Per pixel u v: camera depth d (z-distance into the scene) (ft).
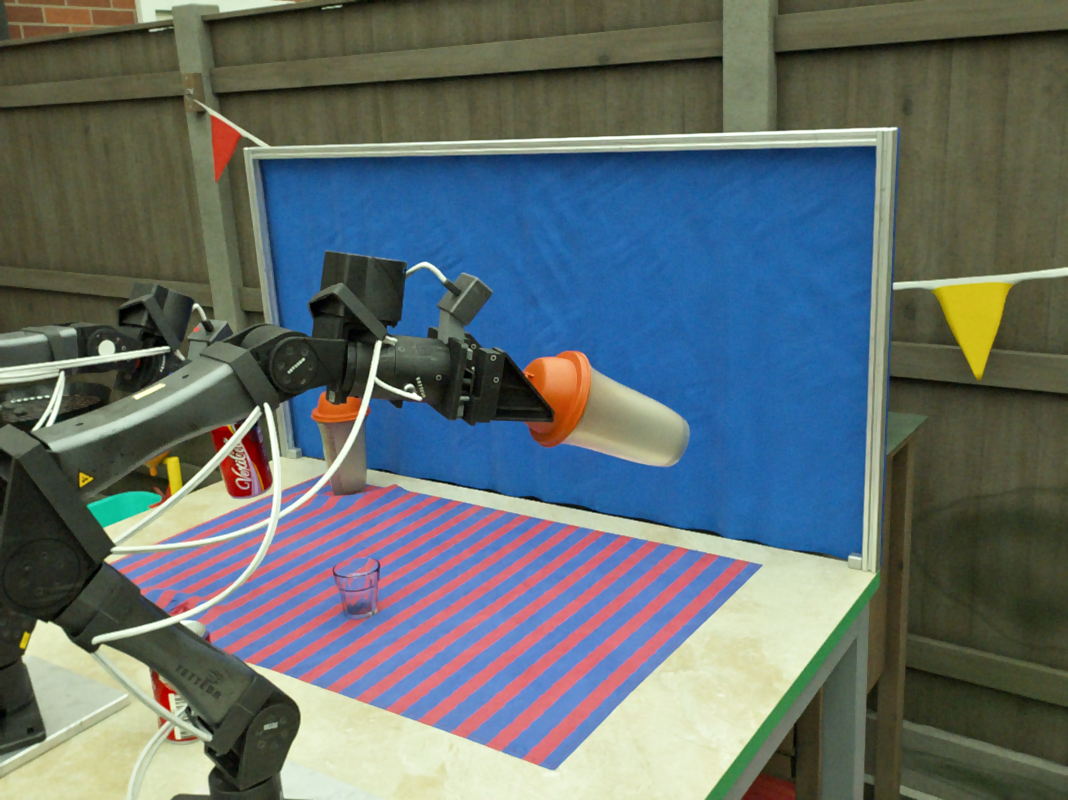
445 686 4.086
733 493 5.225
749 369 5.041
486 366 3.165
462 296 3.230
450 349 3.247
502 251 5.651
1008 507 6.976
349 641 4.472
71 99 11.574
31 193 12.611
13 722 3.866
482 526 5.610
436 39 8.666
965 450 7.042
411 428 6.329
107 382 12.716
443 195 5.777
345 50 9.261
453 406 3.191
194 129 10.406
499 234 5.631
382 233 6.072
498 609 4.682
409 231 5.982
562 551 5.247
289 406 6.857
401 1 8.772
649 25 7.566
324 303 3.130
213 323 4.675
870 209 4.535
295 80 9.588
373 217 6.086
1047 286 6.507
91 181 11.877
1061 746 7.181
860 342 4.704
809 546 5.103
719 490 5.292
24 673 3.981
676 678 4.061
